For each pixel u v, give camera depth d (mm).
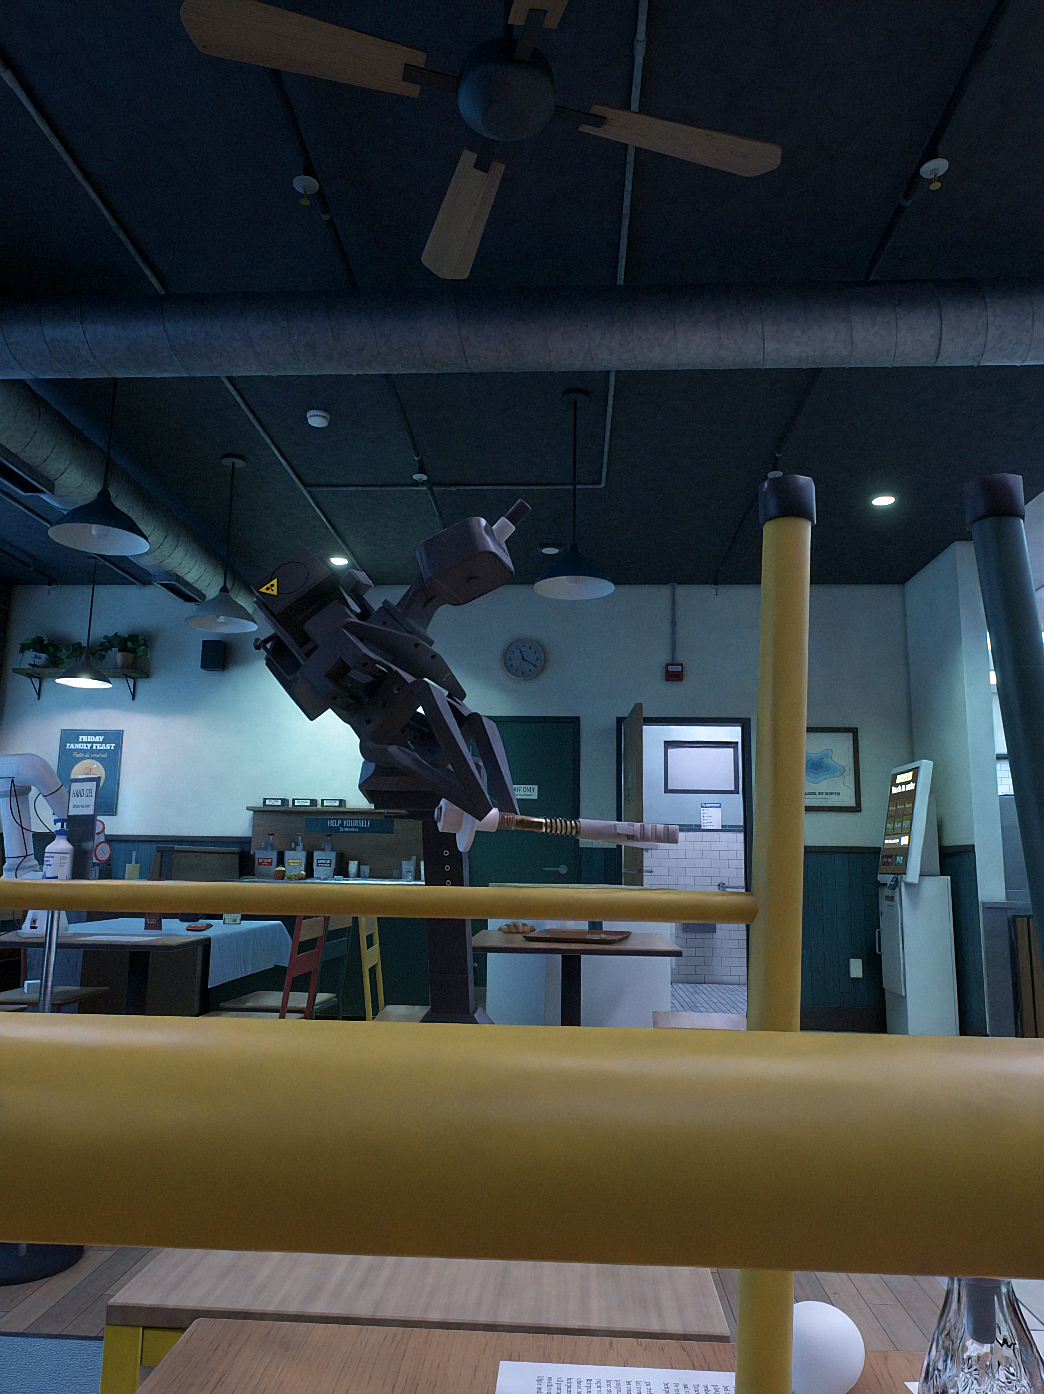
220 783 6626
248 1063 57
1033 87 2402
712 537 5715
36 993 3947
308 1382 508
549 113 2005
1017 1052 58
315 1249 54
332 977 5768
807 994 6159
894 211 2786
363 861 6459
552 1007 4023
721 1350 550
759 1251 53
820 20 2223
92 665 6168
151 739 6709
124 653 6657
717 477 4836
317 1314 707
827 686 6494
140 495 4645
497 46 1903
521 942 3400
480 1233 54
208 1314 711
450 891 417
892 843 5937
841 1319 505
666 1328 692
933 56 2316
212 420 4304
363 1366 525
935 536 5632
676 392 3977
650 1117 54
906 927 5599
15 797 3375
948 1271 53
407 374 3869
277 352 3062
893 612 6555
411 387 3974
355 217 2931
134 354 3090
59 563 6445
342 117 2538
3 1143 54
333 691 495
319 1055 57
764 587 442
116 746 6710
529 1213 53
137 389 4031
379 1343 551
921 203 2826
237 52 1885
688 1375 521
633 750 5789
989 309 2887
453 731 504
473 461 4694
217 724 6700
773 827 412
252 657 6769
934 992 5528
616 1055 57
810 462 4638
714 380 3874
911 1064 57
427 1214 53
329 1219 54
